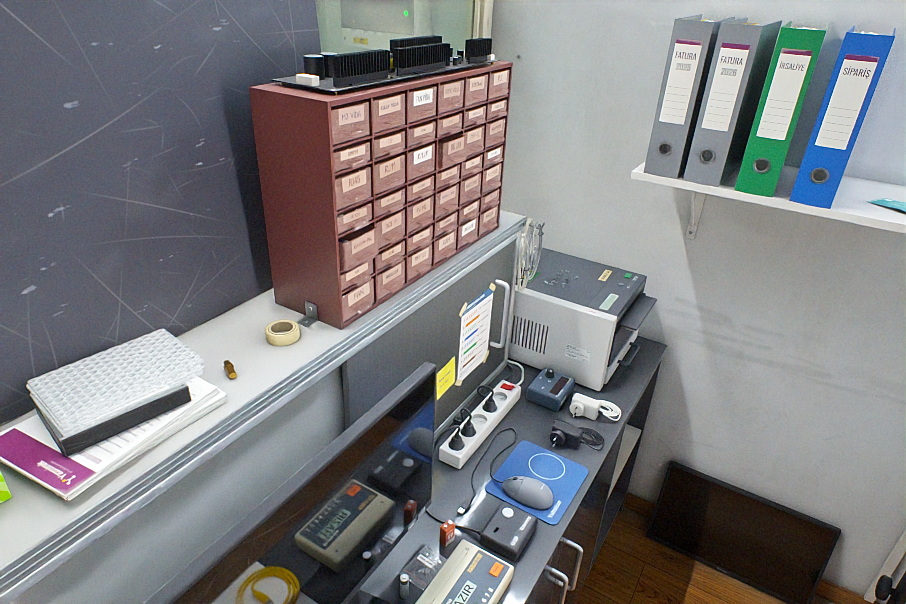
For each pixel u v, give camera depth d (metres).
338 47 2.016
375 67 0.880
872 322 1.489
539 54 1.662
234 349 0.897
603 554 1.975
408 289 1.086
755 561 1.867
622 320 1.548
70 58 0.708
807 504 1.780
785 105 1.147
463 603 0.994
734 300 1.650
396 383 1.153
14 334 0.722
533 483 1.225
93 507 0.630
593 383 1.563
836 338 1.549
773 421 1.732
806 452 1.717
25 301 0.724
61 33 0.694
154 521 0.757
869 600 1.781
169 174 0.848
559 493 1.258
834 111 1.110
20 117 0.677
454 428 1.426
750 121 1.394
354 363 1.005
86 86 0.729
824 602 1.855
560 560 1.266
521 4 1.632
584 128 1.679
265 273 1.044
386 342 1.075
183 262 0.899
